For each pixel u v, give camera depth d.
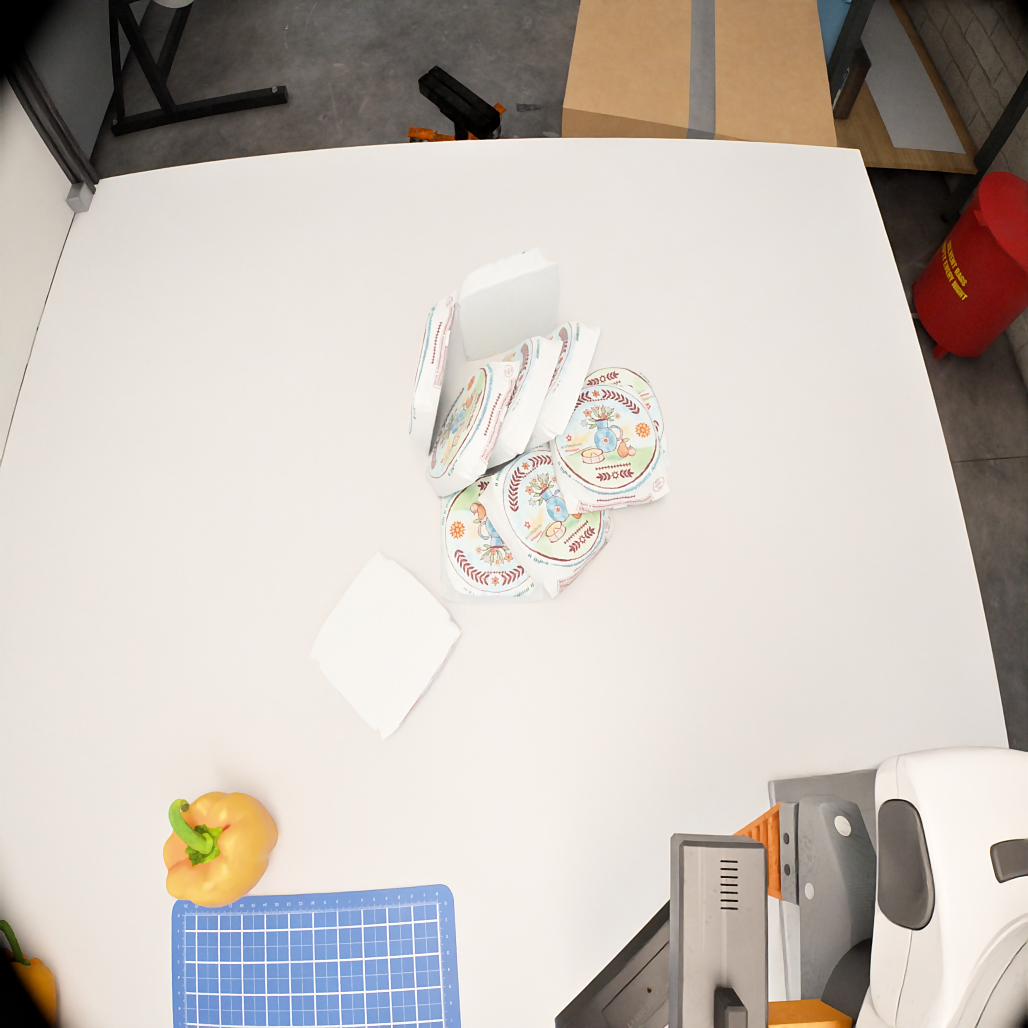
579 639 0.613
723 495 0.664
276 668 0.600
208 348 0.720
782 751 0.579
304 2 2.223
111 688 0.590
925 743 0.580
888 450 0.684
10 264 0.673
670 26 1.249
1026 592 1.482
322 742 0.579
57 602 0.617
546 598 0.626
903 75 1.809
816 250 0.776
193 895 0.438
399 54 2.102
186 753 0.572
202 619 0.615
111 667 0.596
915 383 0.713
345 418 0.690
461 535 0.617
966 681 0.599
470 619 0.618
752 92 1.184
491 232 0.777
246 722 0.583
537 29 2.149
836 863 0.216
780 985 0.512
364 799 0.563
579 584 0.631
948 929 0.137
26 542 0.638
